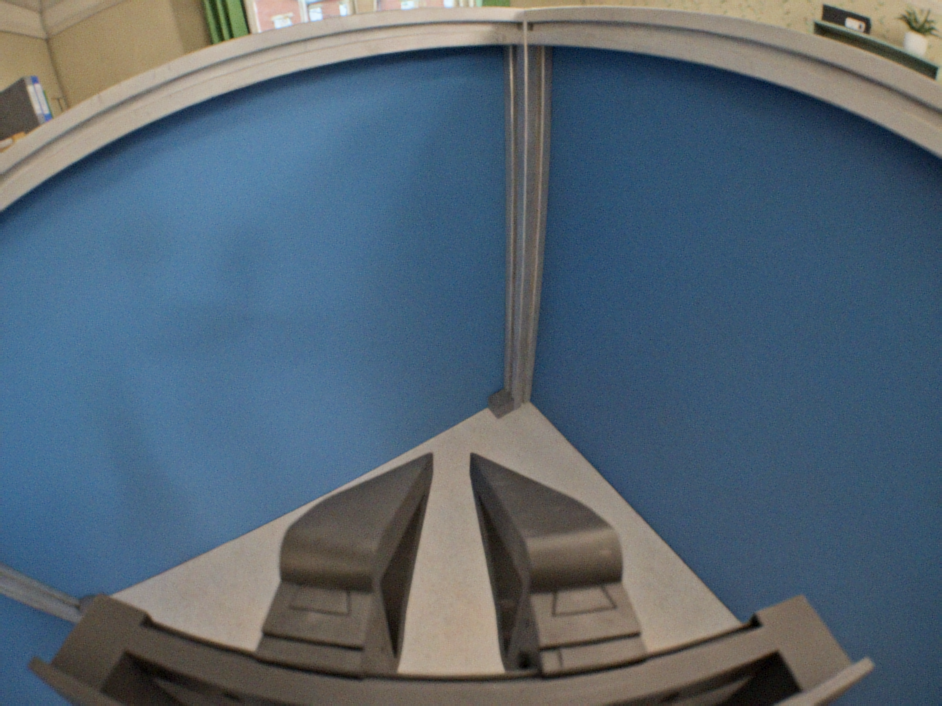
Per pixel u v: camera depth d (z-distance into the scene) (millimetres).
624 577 502
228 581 514
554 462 662
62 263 220
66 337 253
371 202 380
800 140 180
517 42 303
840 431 230
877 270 166
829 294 209
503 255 534
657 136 287
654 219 337
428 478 129
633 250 380
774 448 303
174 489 436
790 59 138
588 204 405
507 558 101
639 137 304
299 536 64
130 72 1404
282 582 61
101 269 249
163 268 290
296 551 62
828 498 253
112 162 208
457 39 275
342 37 235
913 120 87
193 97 198
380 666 62
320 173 330
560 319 556
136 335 304
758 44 150
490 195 457
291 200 330
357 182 357
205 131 245
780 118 184
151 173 236
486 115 383
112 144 200
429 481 132
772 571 338
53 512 317
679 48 193
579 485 625
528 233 478
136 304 289
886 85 92
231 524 546
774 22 1439
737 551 389
